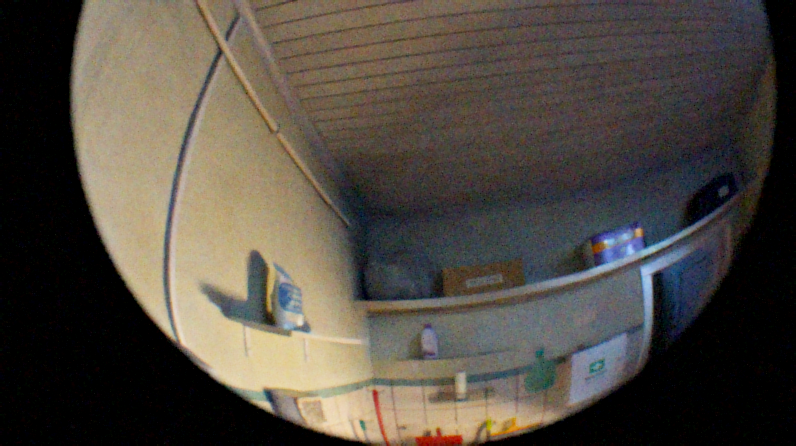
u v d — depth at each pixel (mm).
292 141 1105
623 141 1479
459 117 1242
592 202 1785
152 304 261
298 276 926
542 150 1455
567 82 1138
